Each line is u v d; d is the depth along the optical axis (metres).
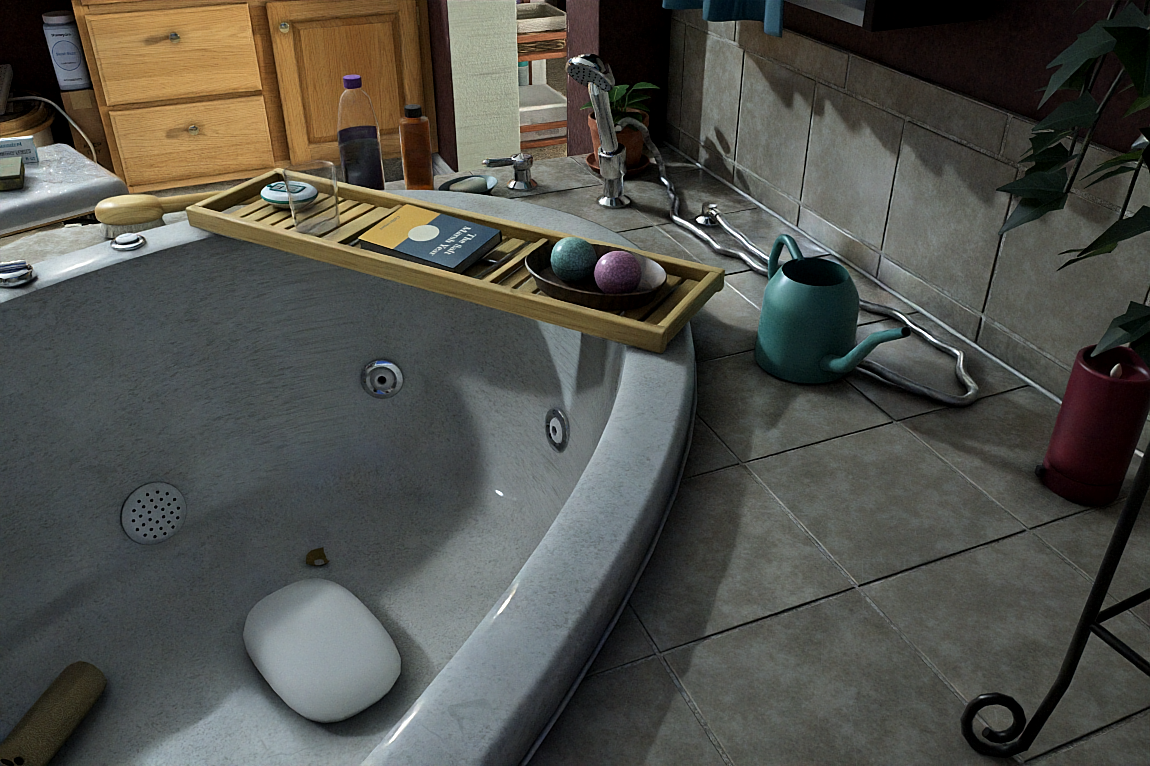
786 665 0.837
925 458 1.086
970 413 1.161
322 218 1.513
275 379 1.629
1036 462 1.080
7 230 1.716
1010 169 1.178
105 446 1.476
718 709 0.798
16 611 1.402
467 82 2.813
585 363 1.462
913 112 1.311
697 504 1.019
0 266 1.340
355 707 1.287
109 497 1.496
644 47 1.872
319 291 1.610
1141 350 0.457
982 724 0.786
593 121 1.790
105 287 1.415
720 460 1.083
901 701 0.805
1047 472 1.037
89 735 1.290
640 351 1.196
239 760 1.258
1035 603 0.899
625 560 0.889
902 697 0.808
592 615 0.831
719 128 1.779
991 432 1.128
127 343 1.461
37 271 1.382
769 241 1.579
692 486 1.045
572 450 1.517
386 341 1.668
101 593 1.479
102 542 1.496
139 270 1.443
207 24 2.641
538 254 1.345
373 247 1.397
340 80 2.849
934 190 1.304
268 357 1.611
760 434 1.126
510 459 1.649
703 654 0.848
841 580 0.925
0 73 2.848
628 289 1.262
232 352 1.575
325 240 1.398
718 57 1.733
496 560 1.553
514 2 2.754
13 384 1.350
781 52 1.557
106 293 1.418
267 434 1.648
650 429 1.054
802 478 1.056
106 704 1.332
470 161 2.934
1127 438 0.971
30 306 1.344
